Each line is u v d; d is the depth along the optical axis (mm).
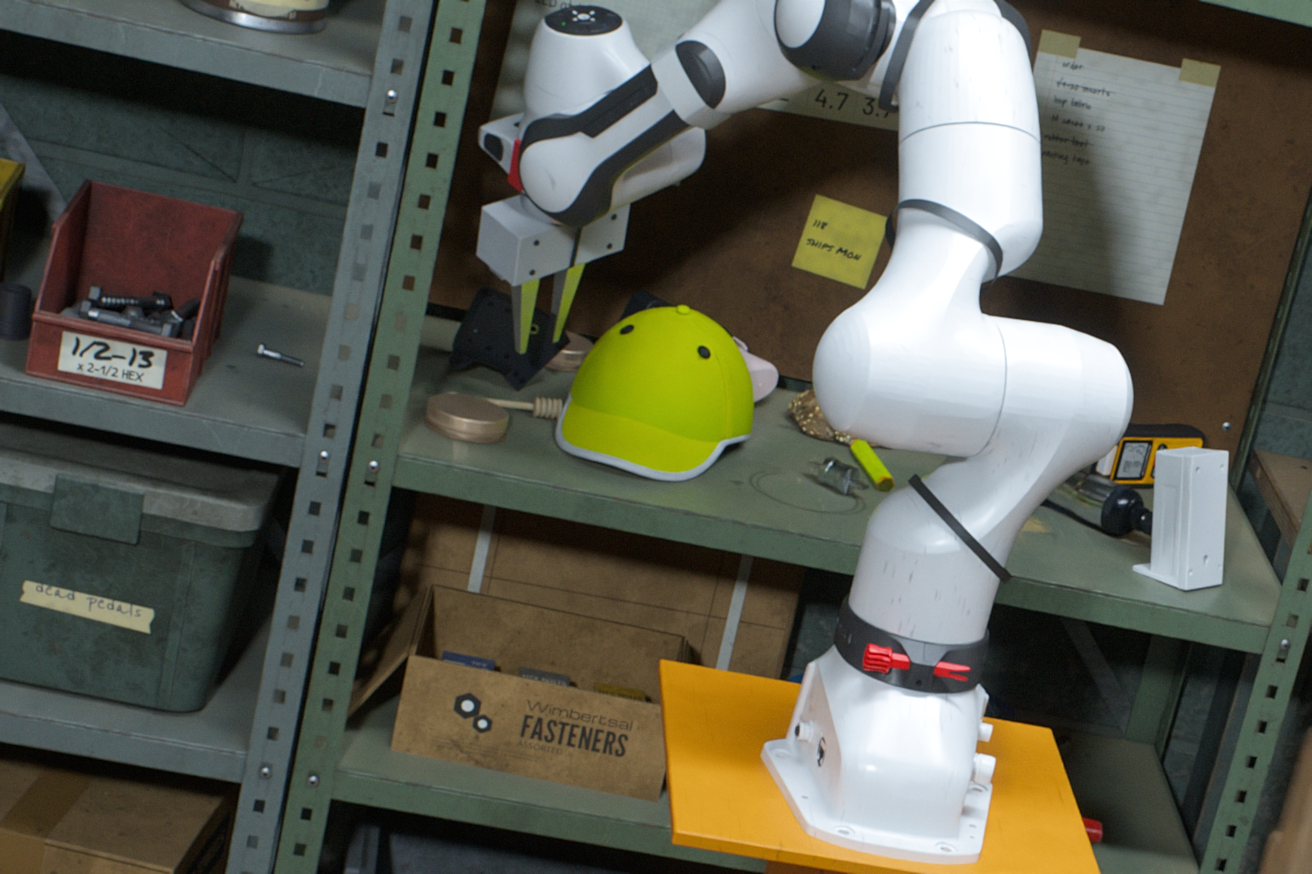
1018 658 3795
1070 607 3278
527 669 3428
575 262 3191
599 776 3332
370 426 3109
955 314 2576
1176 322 3653
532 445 3243
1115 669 3816
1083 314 3635
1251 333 3670
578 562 3565
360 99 3000
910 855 2606
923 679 2637
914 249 2603
